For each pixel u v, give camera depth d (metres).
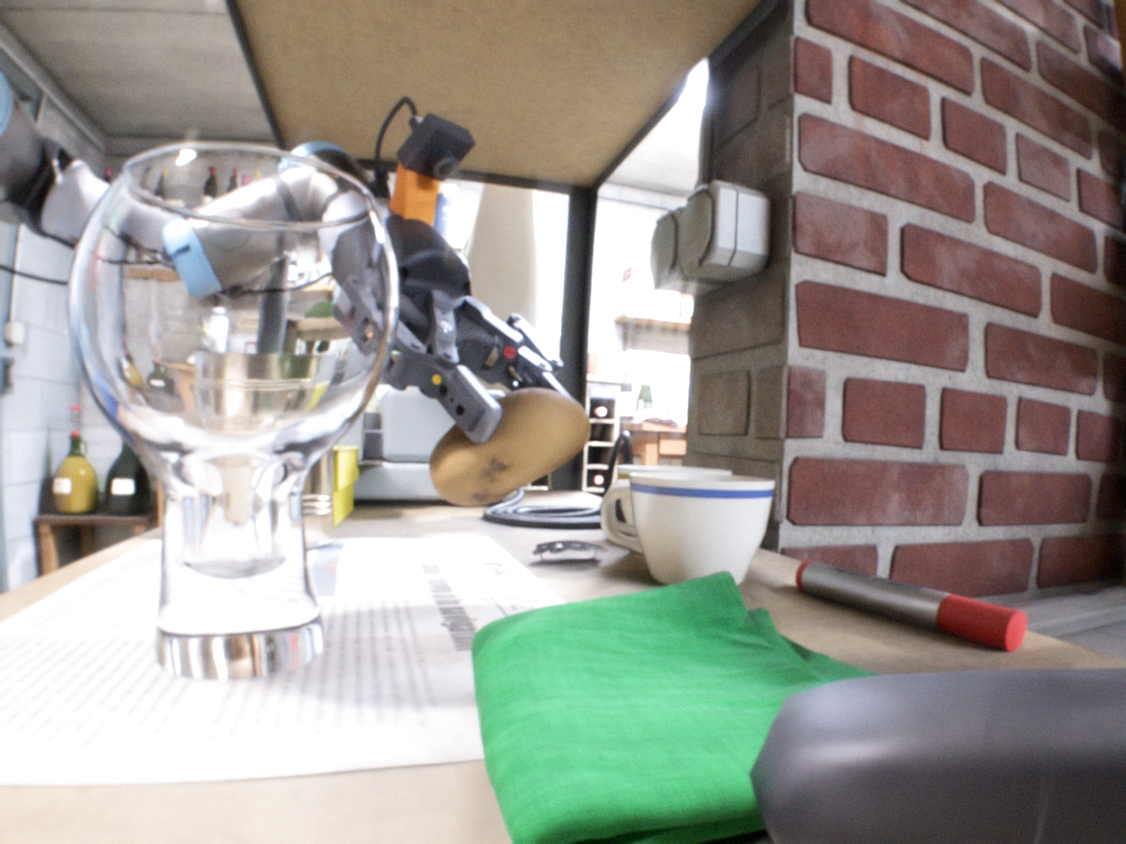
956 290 0.581
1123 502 0.735
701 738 0.124
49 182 0.352
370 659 0.203
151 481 2.437
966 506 0.613
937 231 0.571
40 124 1.649
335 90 0.615
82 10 1.346
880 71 0.529
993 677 0.093
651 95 0.660
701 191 0.522
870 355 0.545
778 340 0.523
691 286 0.605
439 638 0.231
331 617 0.243
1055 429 0.660
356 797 0.121
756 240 0.520
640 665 0.165
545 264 3.100
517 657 0.160
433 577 0.331
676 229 0.574
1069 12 0.652
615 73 0.614
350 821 0.112
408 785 0.129
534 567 0.379
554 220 3.098
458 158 0.378
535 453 0.331
